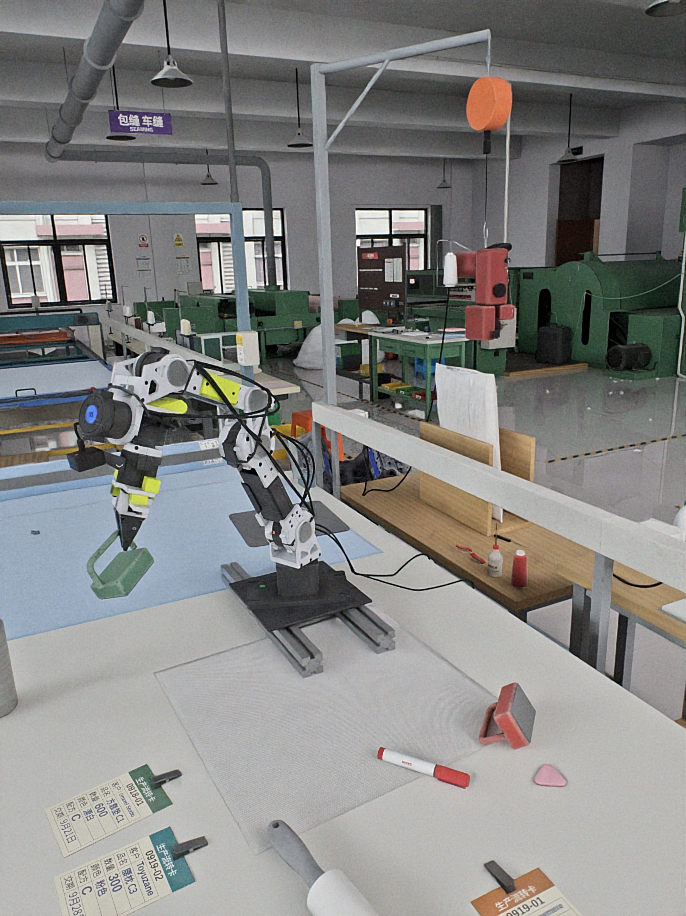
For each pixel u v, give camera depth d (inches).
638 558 56.00
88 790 38.38
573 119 475.42
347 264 615.06
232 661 50.38
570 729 42.01
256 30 272.66
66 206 88.34
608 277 374.03
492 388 91.59
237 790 37.97
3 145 481.46
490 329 91.54
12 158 485.57
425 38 304.04
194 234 551.52
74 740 42.58
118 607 59.12
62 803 37.50
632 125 484.10
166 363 40.77
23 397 155.09
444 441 100.51
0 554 71.16
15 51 315.94
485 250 89.29
